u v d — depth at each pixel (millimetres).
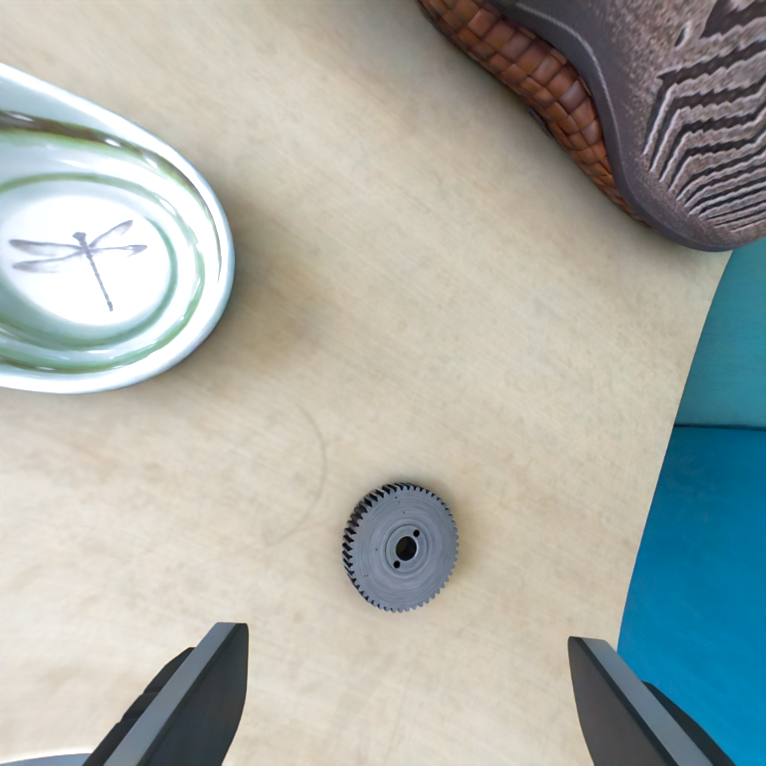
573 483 218
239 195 170
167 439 151
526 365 215
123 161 143
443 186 207
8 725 133
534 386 215
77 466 140
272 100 179
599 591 216
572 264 234
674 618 614
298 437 168
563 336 226
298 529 164
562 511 213
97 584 139
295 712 157
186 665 80
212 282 145
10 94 130
